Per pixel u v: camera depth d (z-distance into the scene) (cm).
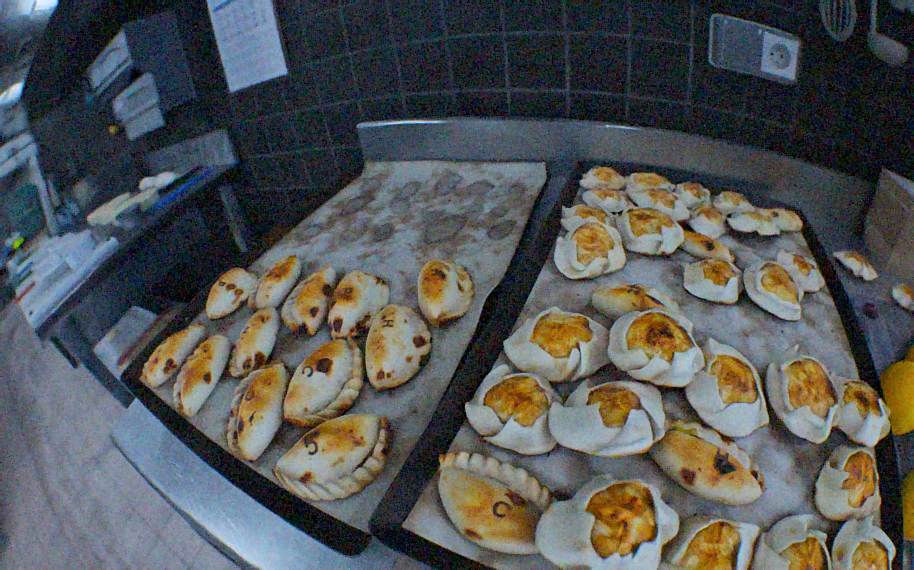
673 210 41.0
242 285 45.3
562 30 46.2
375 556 20.9
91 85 66.5
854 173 36.4
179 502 23.7
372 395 31.2
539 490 20.2
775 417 20.8
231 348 37.8
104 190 89.7
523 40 49.5
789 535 13.0
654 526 15.8
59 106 102.1
